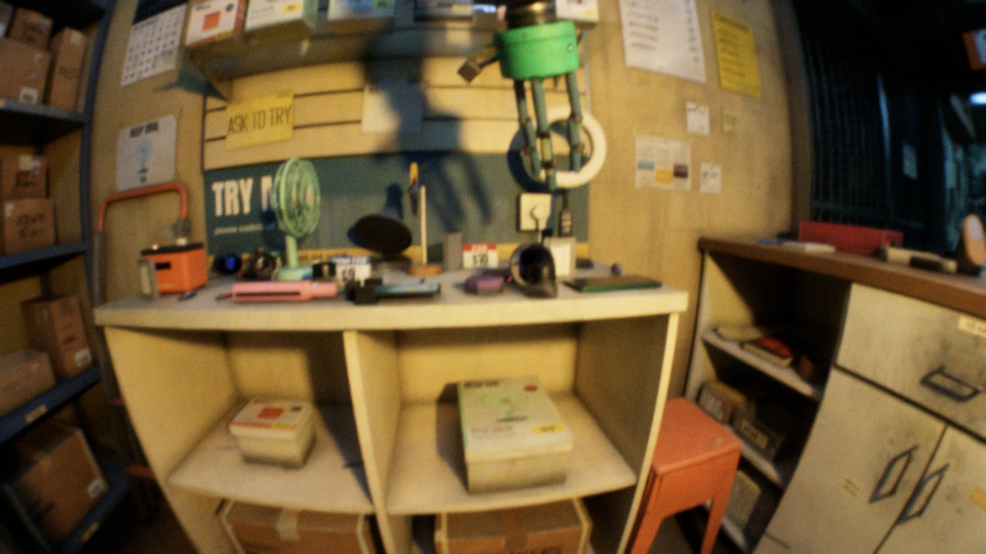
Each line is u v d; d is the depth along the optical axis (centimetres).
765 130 94.4
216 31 51.5
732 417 89.2
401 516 70.5
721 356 102.7
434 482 62.9
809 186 91.4
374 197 83.3
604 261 95.1
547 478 60.9
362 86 77.4
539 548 67.3
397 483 62.0
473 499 58.4
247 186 78.3
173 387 59.3
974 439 14.7
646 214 94.2
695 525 87.7
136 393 47.1
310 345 87.6
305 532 59.5
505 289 56.2
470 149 83.6
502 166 85.7
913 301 32.1
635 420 63.8
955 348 22.4
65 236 70.6
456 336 91.9
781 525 54.2
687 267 98.9
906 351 32.8
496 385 81.3
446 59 78.6
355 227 76.1
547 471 60.5
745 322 101.7
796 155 95.2
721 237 95.8
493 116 82.7
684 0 82.8
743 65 88.9
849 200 111.0
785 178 98.7
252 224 80.2
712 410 94.3
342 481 61.0
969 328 19.9
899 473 28.6
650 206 93.9
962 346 21.0
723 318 99.9
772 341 80.5
